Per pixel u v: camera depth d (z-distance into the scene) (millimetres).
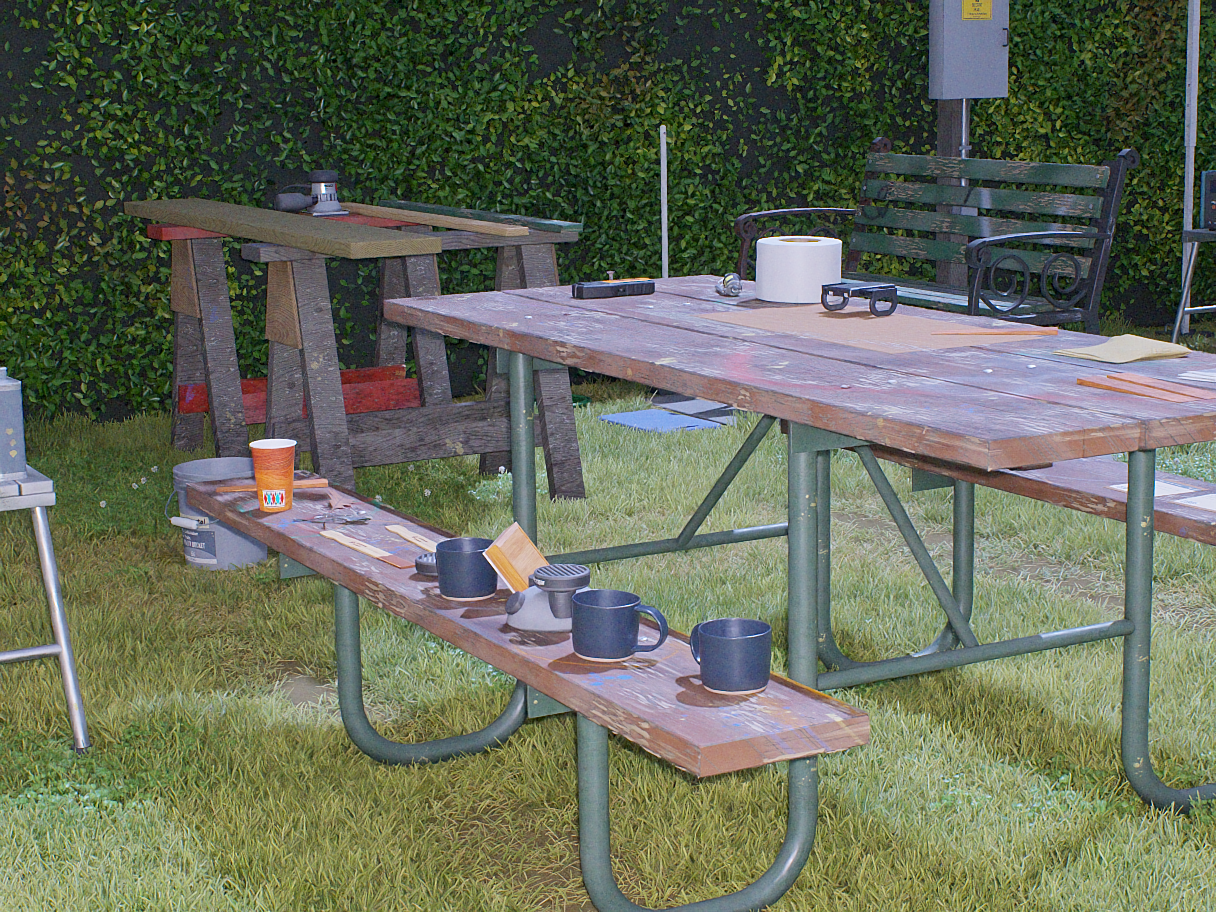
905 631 4482
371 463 5749
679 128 8081
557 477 5946
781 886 3175
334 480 5656
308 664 4534
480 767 3819
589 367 3522
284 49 7342
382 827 3557
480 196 7791
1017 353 3360
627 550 4004
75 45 7056
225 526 5333
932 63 8244
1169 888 3095
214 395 6339
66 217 7125
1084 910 3037
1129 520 3416
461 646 3072
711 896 3233
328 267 7579
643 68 8044
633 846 3457
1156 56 9161
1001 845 3277
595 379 8148
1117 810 3533
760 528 4140
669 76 8084
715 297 4163
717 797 3560
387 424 6081
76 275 7169
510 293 4306
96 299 7212
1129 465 3404
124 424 7177
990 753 3825
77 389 7227
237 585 5151
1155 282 9367
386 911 3128
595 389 8002
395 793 3687
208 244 6375
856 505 5968
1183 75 9261
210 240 6379
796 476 3091
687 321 3817
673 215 8107
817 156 8460
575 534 5488
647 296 4201
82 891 3182
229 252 7403
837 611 4735
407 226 6667
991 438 2659
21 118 7010
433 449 5832
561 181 7920
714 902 3139
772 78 8295
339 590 3744
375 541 3588
